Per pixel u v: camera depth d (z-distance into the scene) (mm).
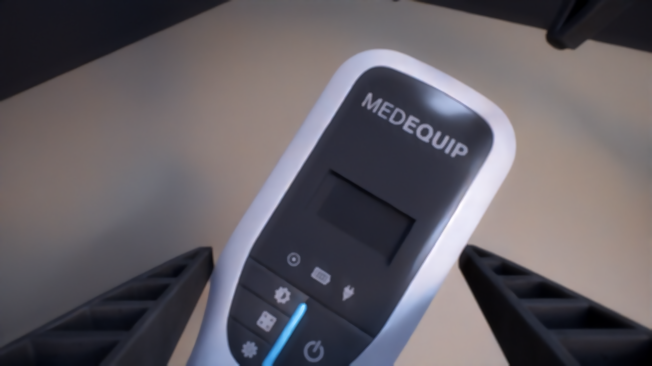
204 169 480
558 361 84
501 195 446
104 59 675
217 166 484
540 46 695
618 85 604
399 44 704
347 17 787
